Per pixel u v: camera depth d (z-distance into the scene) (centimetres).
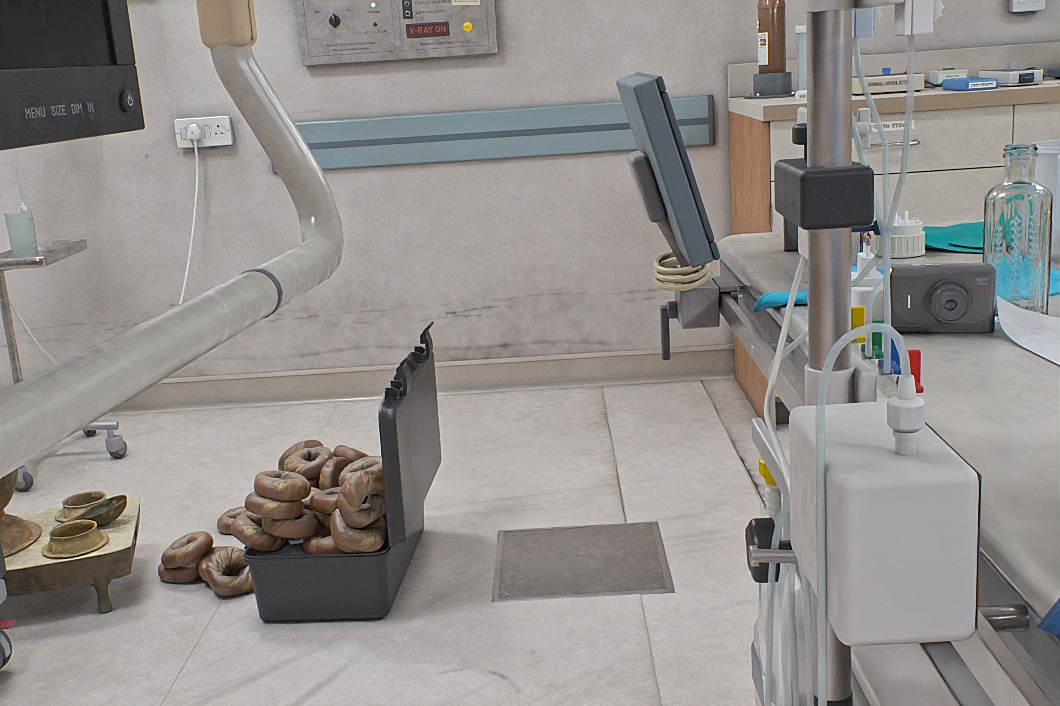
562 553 258.4
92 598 252.2
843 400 70.1
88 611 246.1
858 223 66.7
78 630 237.8
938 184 313.2
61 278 380.8
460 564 256.7
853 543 50.2
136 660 223.9
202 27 90.9
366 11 355.4
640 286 380.0
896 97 305.9
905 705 86.4
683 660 210.7
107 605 244.5
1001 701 54.4
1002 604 64.2
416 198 373.6
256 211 375.0
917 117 309.1
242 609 242.1
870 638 51.3
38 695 213.6
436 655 218.1
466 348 385.4
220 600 247.0
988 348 99.7
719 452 316.5
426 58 363.2
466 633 225.6
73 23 73.5
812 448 54.7
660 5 358.9
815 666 75.3
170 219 375.8
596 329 383.5
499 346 385.1
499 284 380.1
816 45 65.7
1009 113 308.7
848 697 75.4
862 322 81.2
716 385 378.4
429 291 380.9
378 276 379.8
